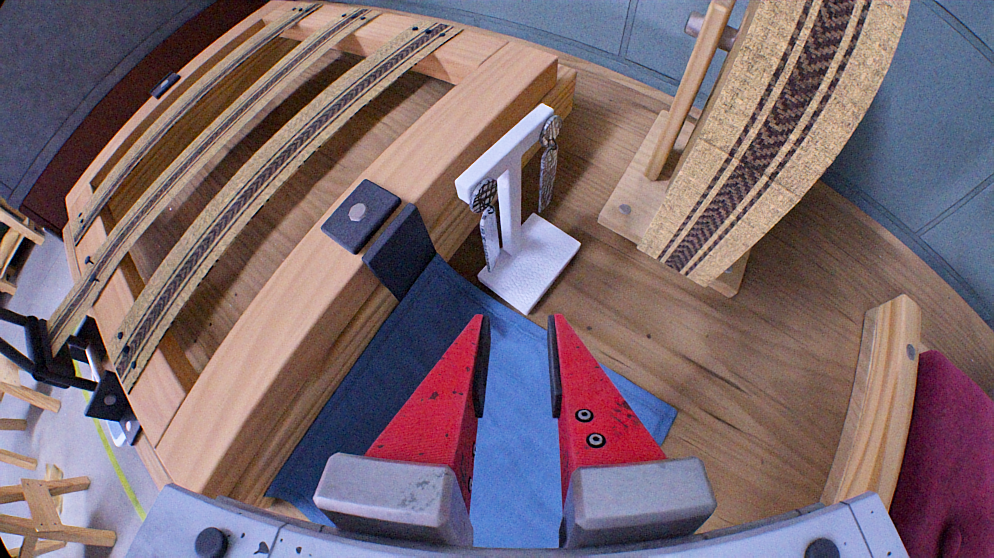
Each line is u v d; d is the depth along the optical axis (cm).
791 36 8.2
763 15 8.4
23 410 88.0
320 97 23.7
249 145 33.6
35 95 25.5
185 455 13.6
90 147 40.1
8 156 24.6
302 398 17.8
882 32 6.4
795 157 10.6
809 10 7.5
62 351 16.2
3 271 111.0
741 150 12.0
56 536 47.2
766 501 18.2
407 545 5.3
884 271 24.5
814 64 8.3
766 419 20.5
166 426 14.2
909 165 21.4
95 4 27.6
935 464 11.8
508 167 17.1
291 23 30.6
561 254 25.5
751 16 10.5
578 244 25.8
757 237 14.5
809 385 21.2
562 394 8.5
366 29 28.2
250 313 16.9
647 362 22.9
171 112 26.0
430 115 22.2
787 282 24.7
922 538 9.9
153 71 45.1
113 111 41.4
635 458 6.1
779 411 20.7
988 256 18.2
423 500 5.1
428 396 7.9
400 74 24.1
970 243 19.6
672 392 21.9
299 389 18.0
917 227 24.4
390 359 22.9
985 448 10.7
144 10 36.5
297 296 17.3
